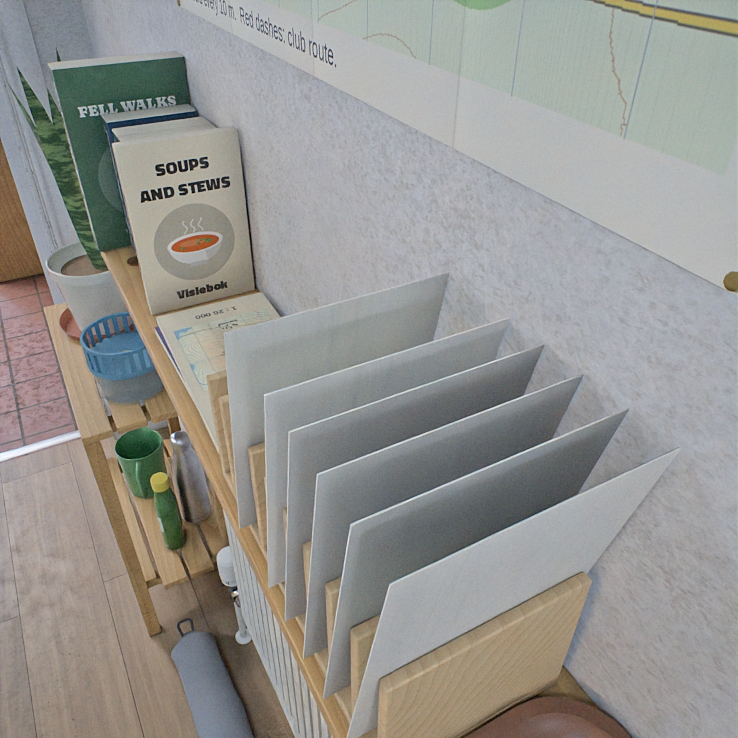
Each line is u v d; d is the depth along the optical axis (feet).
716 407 0.892
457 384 1.105
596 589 1.247
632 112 0.872
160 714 4.484
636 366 0.998
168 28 2.787
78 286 4.238
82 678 4.679
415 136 1.354
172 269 2.474
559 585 1.167
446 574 0.832
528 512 1.131
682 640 1.080
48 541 5.633
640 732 1.253
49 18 4.535
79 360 4.316
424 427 1.154
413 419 1.116
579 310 1.073
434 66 1.224
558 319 1.125
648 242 0.909
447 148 1.267
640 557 1.113
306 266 2.134
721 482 0.920
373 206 1.605
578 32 0.912
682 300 0.891
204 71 2.510
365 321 1.339
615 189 0.933
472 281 1.321
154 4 2.877
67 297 4.351
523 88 1.037
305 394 1.085
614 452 1.096
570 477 1.109
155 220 2.342
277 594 1.561
